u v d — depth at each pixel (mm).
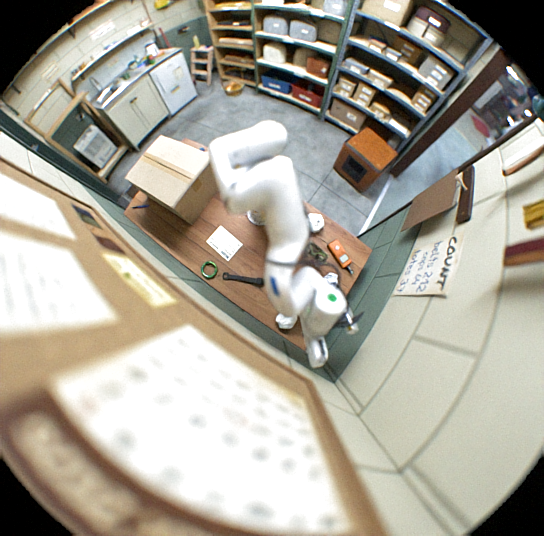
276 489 95
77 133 1164
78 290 154
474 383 179
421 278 513
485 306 237
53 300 108
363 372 525
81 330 119
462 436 133
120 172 1875
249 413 190
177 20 787
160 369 165
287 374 404
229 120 1925
